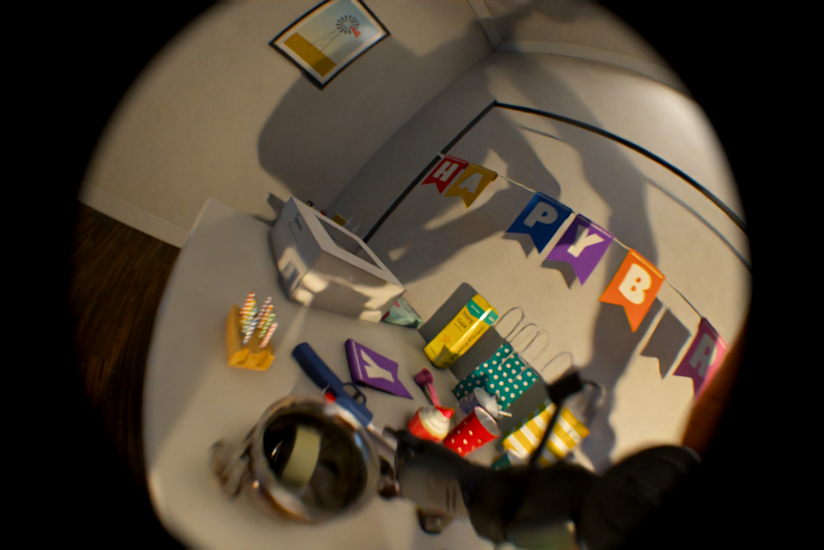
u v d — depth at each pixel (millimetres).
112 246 478
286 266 424
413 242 998
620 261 508
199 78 492
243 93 723
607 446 370
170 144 616
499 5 709
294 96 909
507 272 727
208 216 358
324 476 146
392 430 192
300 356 284
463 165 641
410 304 907
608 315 498
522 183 781
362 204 1322
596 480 55
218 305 242
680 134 339
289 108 945
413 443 169
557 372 543
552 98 787
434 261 906
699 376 158
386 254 1068
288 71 777
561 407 110
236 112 774
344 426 155
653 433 290
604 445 377
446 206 958
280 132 1016
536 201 479
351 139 1303
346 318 510
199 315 203
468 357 714
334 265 402
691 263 334
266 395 205
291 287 391
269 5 388
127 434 210
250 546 60
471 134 1016
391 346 559
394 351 547
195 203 930
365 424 260
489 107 676
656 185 442
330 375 287
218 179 952
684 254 356
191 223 977
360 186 1413
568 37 650
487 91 1067
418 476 133
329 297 447
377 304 564
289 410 132
